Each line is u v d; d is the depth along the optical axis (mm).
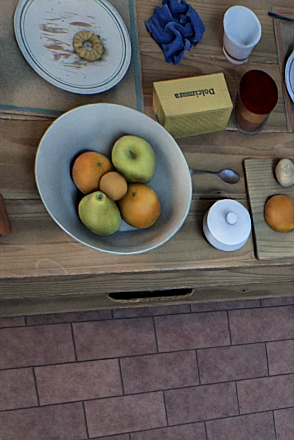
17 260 777
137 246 777
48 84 776
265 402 1886
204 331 1791
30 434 1610
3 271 771
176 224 776
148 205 764
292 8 908
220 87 791
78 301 1531
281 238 908
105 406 1686
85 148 768
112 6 787
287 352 1907
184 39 831
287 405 1918
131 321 1701
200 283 1269
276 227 891
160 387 1746
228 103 796
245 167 878
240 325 1837
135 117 745
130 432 1721
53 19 767
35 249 785
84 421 1665
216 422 1823
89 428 1671
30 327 1594
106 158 749
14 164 769
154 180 822
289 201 877
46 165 714
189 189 771
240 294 1710
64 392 1639
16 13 742
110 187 722
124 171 747
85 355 1656
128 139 736
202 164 869
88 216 726
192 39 833
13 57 758
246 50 835
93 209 711
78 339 1646
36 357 1605
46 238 789
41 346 1608
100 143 776
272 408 1897
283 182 873
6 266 772
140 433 1730
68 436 1650
